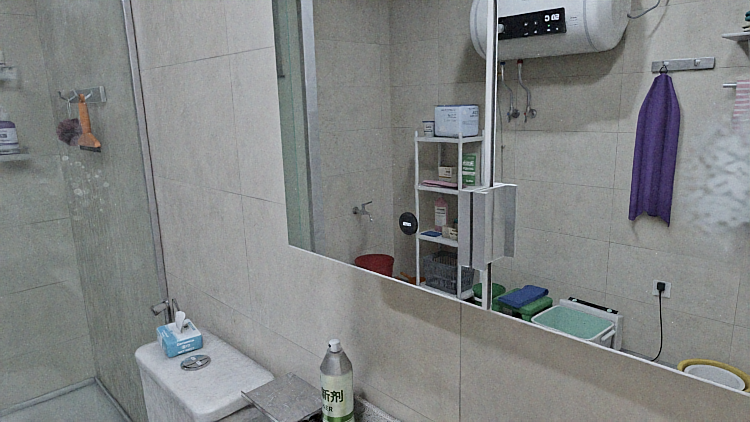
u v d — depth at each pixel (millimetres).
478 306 485
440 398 755
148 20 1296
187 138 1248
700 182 327
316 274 938
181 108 1243
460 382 720
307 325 992
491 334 664
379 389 859
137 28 1358
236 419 1026
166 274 1525
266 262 1067
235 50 1010
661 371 514
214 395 1021
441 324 727
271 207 1014
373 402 878
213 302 1305
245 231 1112
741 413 468
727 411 476
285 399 964
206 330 1321
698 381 490
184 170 1295
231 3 991
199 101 1165
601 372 561
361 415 884
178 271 1448
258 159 1018
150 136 1425
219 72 1073
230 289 1218
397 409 833
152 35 1294
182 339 1189
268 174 1000
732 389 339
